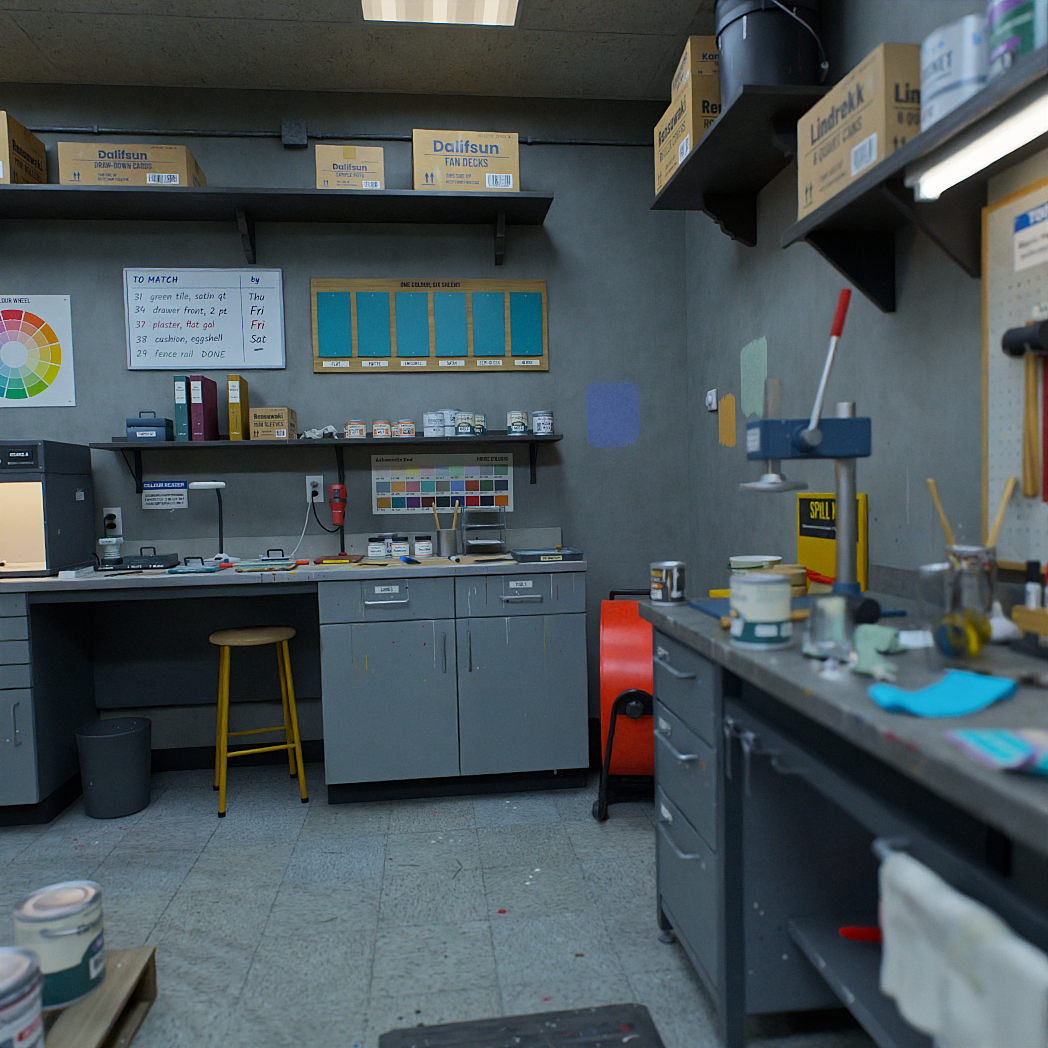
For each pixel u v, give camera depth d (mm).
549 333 3624
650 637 2822
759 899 1631
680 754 1872
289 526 3531
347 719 3011
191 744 3523
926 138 1498
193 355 3448
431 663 3037
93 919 1750
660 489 3712
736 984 1629
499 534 3617
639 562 3715
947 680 1149
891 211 1895
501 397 3612
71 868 2610
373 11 2913
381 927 2208
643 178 3642
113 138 3383
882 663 1275
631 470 3693
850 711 1049
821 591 2334
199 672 3466
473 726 3066
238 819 2972
